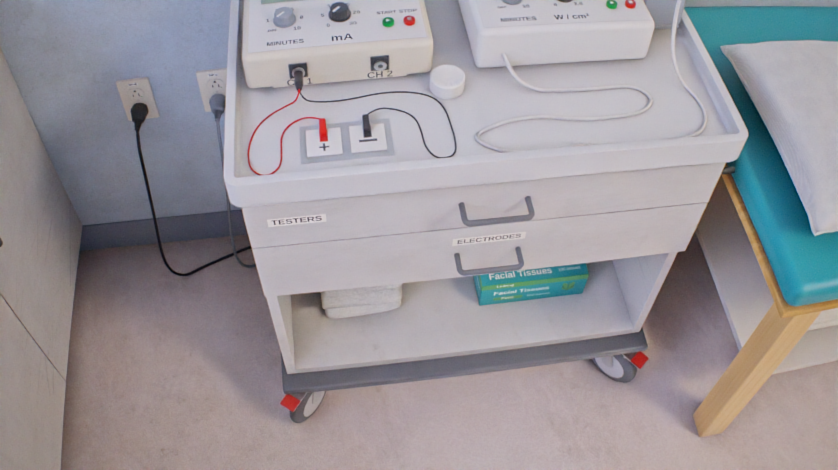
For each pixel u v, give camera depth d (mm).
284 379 1585
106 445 1664
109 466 1635
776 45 1342
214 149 1761
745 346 1463
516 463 1673
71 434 1674
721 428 1679
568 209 1237
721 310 1905
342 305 1602
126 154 1730
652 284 1518
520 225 1253
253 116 1165
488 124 1163
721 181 1868
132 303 1887
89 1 1391
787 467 1654
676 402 1758
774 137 1261
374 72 1190
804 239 1198
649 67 1247
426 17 1194
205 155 1772
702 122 1178
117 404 1726
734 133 1158
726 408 1576
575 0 1208
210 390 1759
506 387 1781
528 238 1285
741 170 1296
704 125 1165
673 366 1814
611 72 1236
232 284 1929
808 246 1190
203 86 1602
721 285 1691
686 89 1220
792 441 1692
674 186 1228
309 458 1671
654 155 1130
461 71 1192
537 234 1280
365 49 1154
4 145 1431
